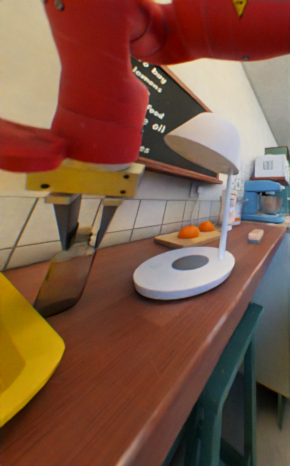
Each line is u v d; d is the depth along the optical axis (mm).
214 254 325
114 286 220
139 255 338
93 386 105
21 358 104
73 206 178
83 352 127
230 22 130
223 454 448
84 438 82
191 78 730
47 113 306
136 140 177
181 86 640
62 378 108
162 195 548
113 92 139
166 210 554
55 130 134
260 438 586
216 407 279
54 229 303
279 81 1591
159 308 180
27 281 223
